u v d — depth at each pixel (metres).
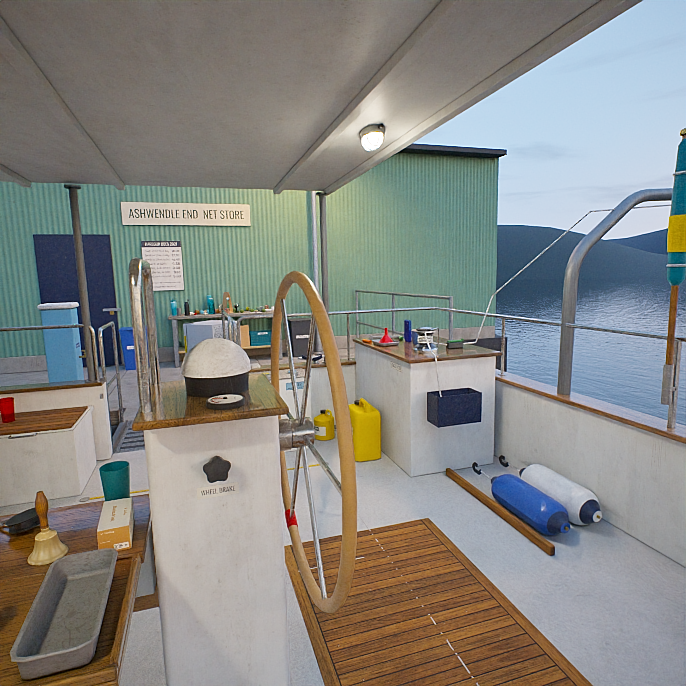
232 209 7.864
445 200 9.064
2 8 1.236
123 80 1.700
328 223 8.424
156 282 7.650
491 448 3.366
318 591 1.288
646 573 2.131
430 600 1.988
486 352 3.264
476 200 9.263
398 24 1.364
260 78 1.711
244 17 1.307
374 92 1.761
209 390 1.189
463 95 1.907
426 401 3.155
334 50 1.512
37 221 7.067
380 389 3.625
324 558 2.301
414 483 3.100
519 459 3.262
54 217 7.128
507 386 3.336
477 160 9.155
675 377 2.191
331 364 0.966
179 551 1.147
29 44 1.426
